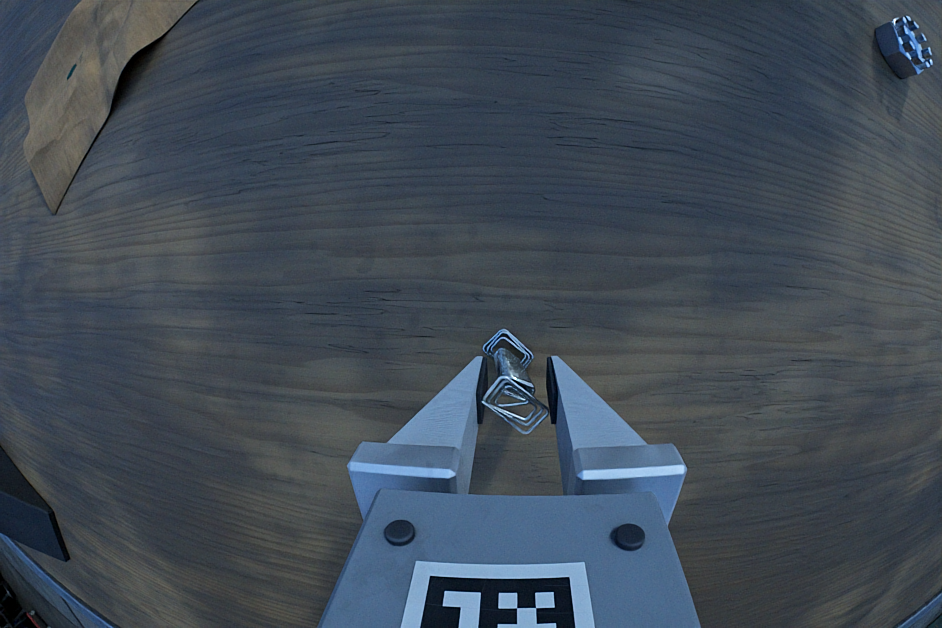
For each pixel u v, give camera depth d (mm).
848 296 169
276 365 203
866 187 152
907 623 238
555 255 181
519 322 188
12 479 259
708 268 175
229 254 191
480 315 189
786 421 189
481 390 144
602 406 119
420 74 166
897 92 129
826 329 175
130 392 219
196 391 212
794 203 162
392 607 53
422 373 197
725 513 205
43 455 258
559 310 186
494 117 168
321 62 166
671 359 187
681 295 180
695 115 159
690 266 176
